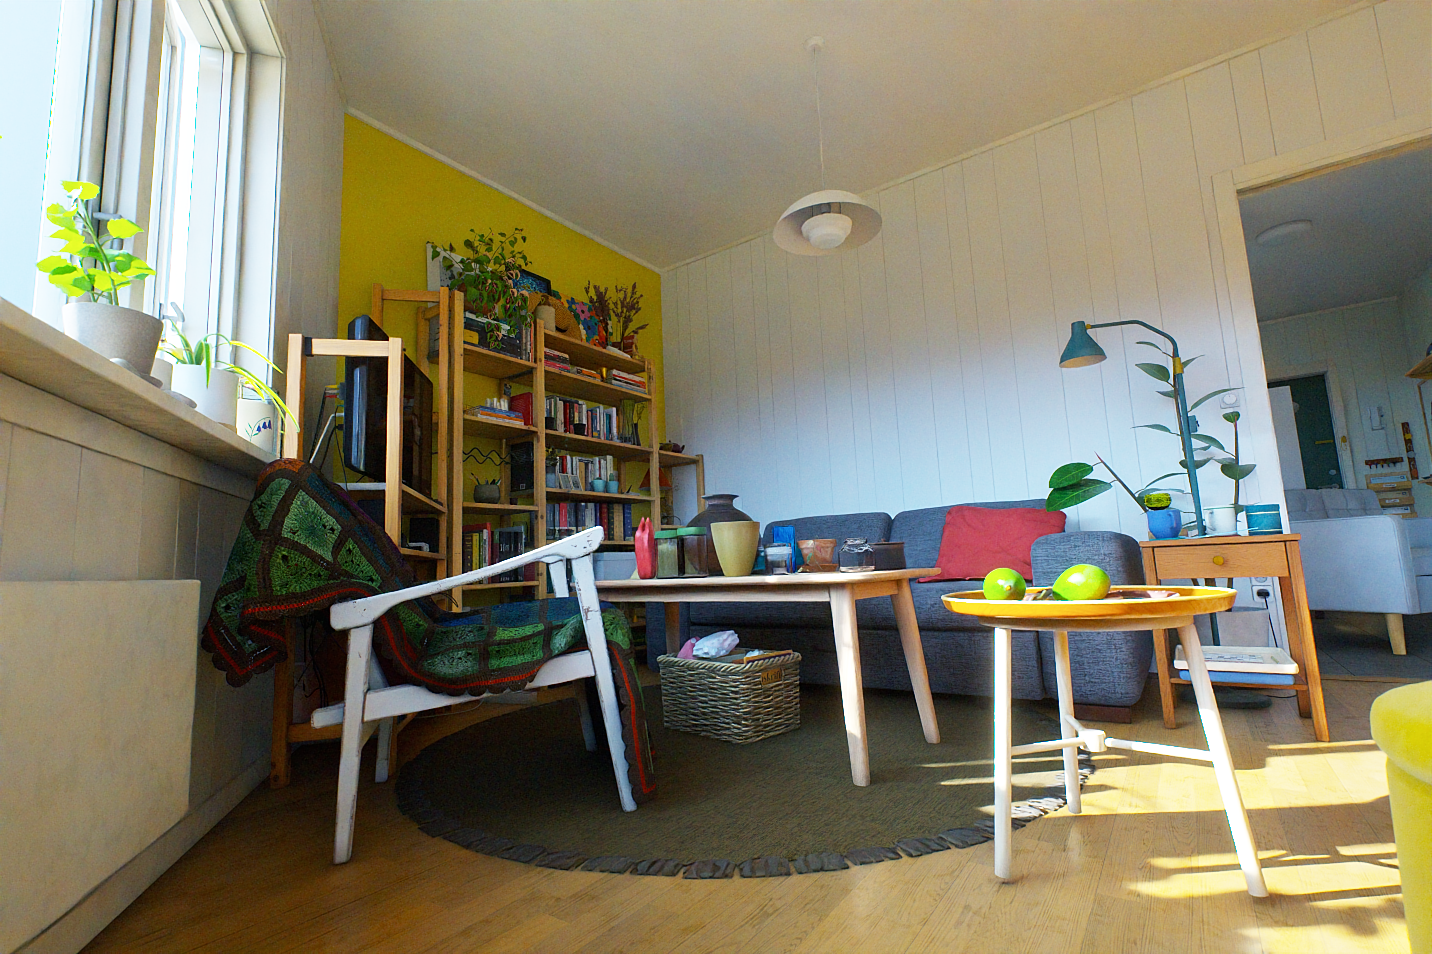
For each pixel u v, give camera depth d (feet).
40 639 2.482
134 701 3.156
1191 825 4.125
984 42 8.886
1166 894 3.322
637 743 4.717
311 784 5.796
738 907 3.383
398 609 4.589
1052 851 3.854
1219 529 6.819
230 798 5.191
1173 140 9.600
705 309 14.391
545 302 11.037
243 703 5.546
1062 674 4.314
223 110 6.128
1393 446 18.781
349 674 4.272
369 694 4.302
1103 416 9.829
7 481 2.785
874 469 11.843
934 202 11.602
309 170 7.615
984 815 4.401
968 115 10.347
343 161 9.432
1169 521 6.522
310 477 4.516
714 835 4.274
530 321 10.624
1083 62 9.332
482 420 9.637
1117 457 9.683
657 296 15.068
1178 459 9.254
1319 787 4.661
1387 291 18.590
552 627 4.830
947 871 3.668
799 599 5.765
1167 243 9.539
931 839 4.086
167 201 5.787
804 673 8.591
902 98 9.897
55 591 2.569
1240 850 3.247
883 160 11.415
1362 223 14.495
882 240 12.118
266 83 6.440
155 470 4.013
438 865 4.040
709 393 14.140
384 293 9.229
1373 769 4.972
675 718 7.086
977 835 4.092
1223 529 6.799
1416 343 18.219
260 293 6.172
